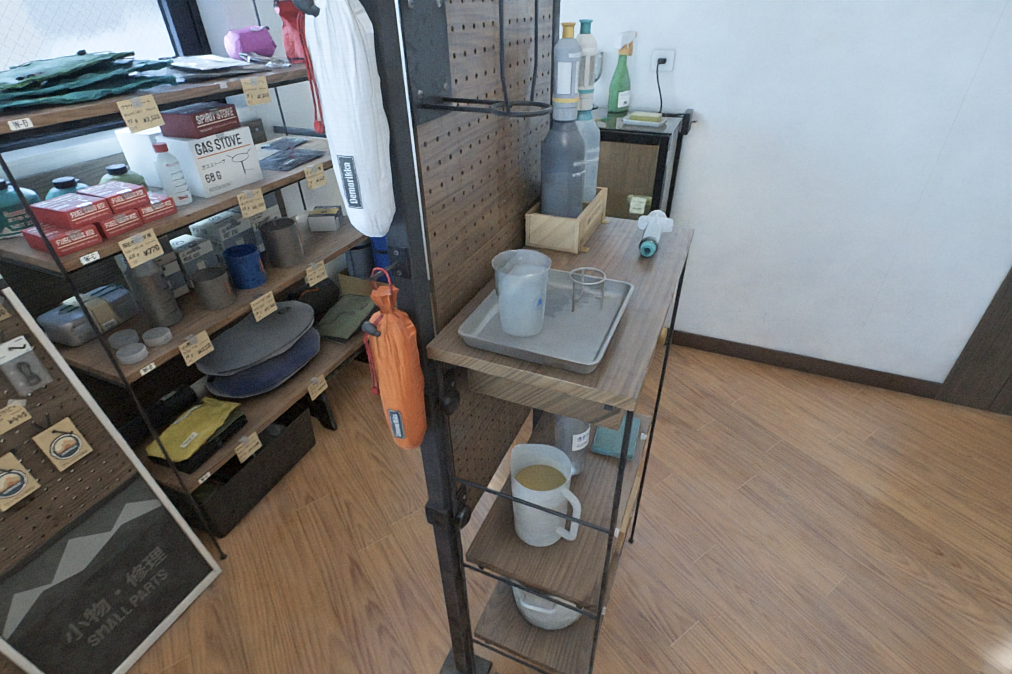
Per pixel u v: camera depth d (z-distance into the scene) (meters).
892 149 1.531
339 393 1.921
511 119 0.716
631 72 1.699
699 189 1.806
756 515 1.456
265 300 1.317
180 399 1.430
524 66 0.719
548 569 0.840
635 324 0.643
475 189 0.660
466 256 0.677
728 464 1.614
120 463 1.112
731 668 1.129
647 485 1.549
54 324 1.093
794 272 1.826
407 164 0.512
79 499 1.047
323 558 1.360
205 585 1.289
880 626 1.200
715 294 1.984
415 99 0.497
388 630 1.205
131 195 1.010
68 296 1.273
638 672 1.125
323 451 1.678
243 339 1.471
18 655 0.965
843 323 1.851
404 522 1.450
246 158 1.231
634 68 1.689
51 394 1.000
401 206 0.523
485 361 0.584
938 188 1.537
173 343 1.132
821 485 1.542
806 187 1.672
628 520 1.121
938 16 1.347
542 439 1.083
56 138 1.275
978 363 1.735
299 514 1.476
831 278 1.787
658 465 1.613
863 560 1.339
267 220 1.435
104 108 0.901
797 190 1.687
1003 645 1.163
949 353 1.763
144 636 1.169
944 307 1.696
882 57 1.432
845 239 1.707
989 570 1.312
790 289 1.862
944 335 1.740
